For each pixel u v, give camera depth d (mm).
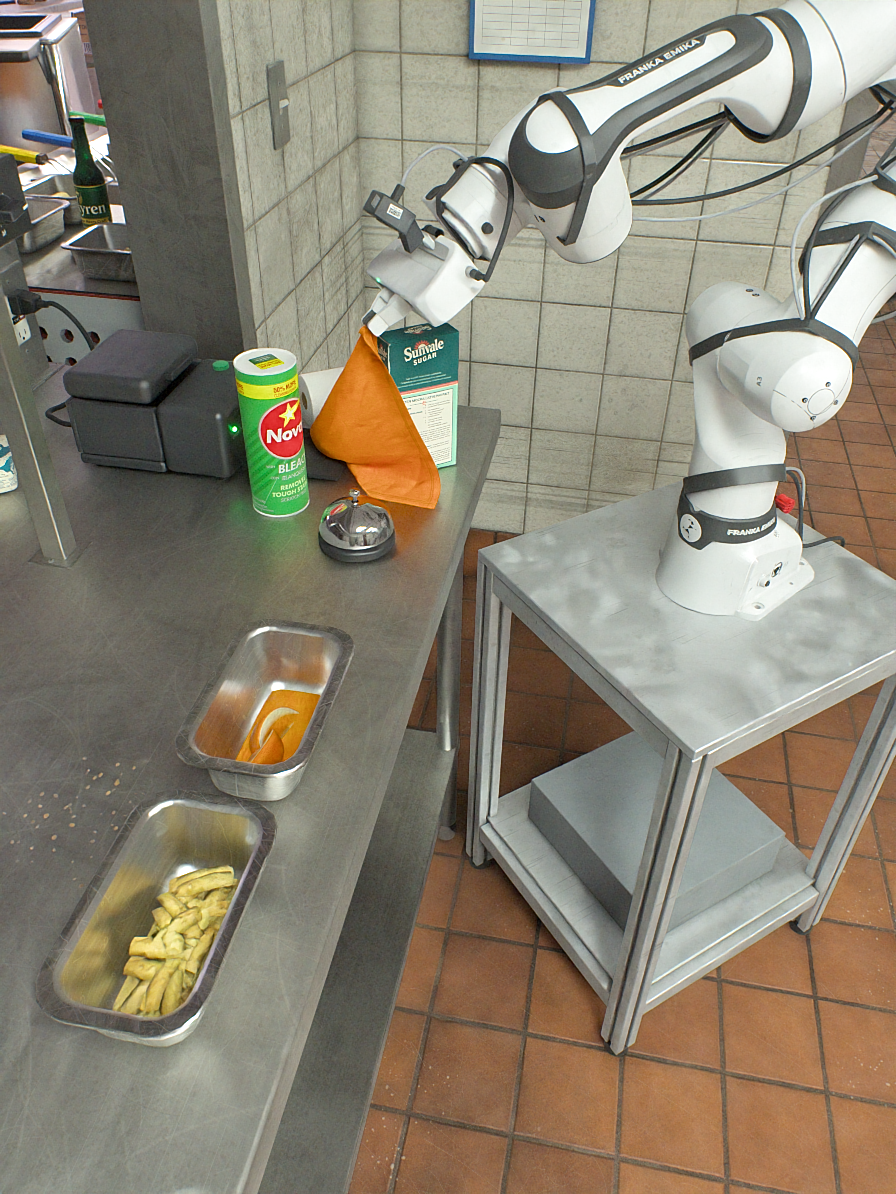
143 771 771
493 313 2043
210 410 1079
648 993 1390
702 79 840
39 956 639
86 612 933
